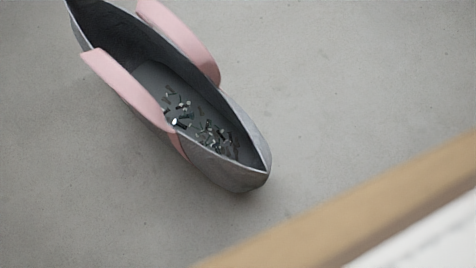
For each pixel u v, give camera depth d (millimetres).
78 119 1143
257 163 1079
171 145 958
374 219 292
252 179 802
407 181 295
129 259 1078
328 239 291
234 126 1119
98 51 673
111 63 651
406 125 1106
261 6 1175
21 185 1120
